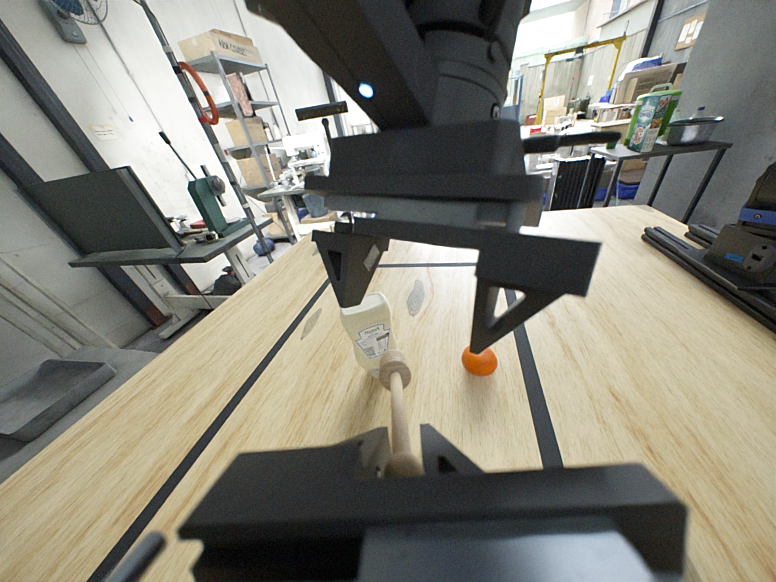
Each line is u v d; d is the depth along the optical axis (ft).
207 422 1.274
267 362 1.558
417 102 0.278
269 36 12.040
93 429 1.347
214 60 7.806
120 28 6.758
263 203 11.665
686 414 0.973
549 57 27.411
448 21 0.291
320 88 16.435
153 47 7.485
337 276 0.498
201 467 1.093
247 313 2.060
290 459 0.184
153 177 7.482
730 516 0.739
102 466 1.167
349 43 0.227
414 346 1.480
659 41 22.197
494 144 0.261
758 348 1.145
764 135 4.402
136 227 4.605
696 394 1.026
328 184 0.369
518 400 1.119
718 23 5.184
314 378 1.399
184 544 0.883
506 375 1.230
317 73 16.090
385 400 1.221
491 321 0.361
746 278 1.356
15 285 5.159
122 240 4.907
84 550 0.913
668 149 5.108
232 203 10.077
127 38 6.900
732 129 4.919
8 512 1.063
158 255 4.759
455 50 0.293
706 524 0.733
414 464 0.230
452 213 0.286
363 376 1.358
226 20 9.824
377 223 0.331
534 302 0.272
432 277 2.075
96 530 0.959
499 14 0.279
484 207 0.285
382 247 0.563
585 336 1.349
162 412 1.369
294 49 13.857
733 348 1.164
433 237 0.292
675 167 6.222
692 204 5.464
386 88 0.270
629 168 10.707
